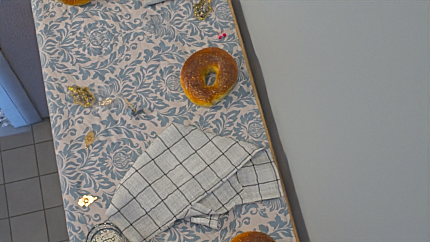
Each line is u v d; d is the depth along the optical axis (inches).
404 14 20.32
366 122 25.95
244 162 41.77
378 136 24.94
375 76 23.91
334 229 34.56
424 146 20.95
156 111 43.95
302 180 39.69
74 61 45.24
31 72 67.03
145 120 43.71
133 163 42.62
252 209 41.58
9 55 63.01
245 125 43.63
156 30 46.16
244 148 42.19
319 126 33.12
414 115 21.20
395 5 20.84
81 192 41.88
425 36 19.21
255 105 44.15
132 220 40.72
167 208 40.71
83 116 43.78
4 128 77.08
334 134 30.77
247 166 42.07
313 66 31.85
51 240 72.37
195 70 43.85
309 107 34.29
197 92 43.45
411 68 20.66
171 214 40.69
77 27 46.20
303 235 42.91
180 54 45.49
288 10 34.31
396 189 24.25
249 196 41.73
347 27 25.78
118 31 46.11
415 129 21.36
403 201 23.80
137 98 44.28
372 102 24.80
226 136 43.34
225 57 44.10
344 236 32.88
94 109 43.95
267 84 44.04
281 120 42.03
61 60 45.25
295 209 43.70
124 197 40.45
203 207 40.60
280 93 40.60
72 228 40.99
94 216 41.34
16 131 76.95
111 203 40.41
